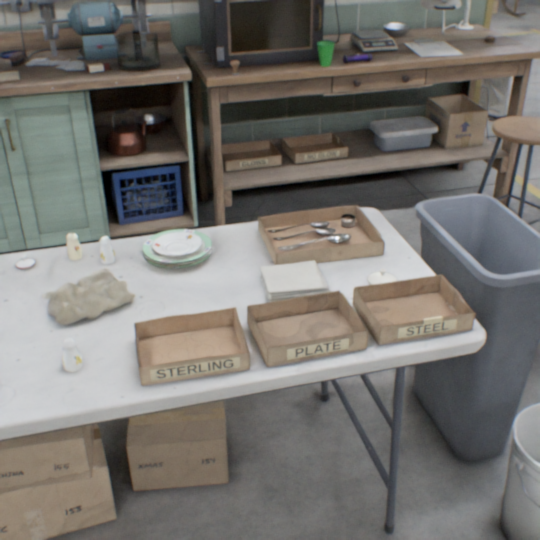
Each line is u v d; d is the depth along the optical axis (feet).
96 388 5.119
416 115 13.973
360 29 12.792
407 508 7.171
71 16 10.733
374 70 11.000
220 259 6.683
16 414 4.895
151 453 7.140
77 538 6.907
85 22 10.690
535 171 14.390
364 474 7.562
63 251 6.850
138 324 5.548
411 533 6.912
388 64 11.011
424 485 7.424
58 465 6.404
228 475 7.423
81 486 6.717
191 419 7.372
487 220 7.690
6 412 4.914
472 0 13.055
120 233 11.515
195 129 12.769
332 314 5.862
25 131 10.257
